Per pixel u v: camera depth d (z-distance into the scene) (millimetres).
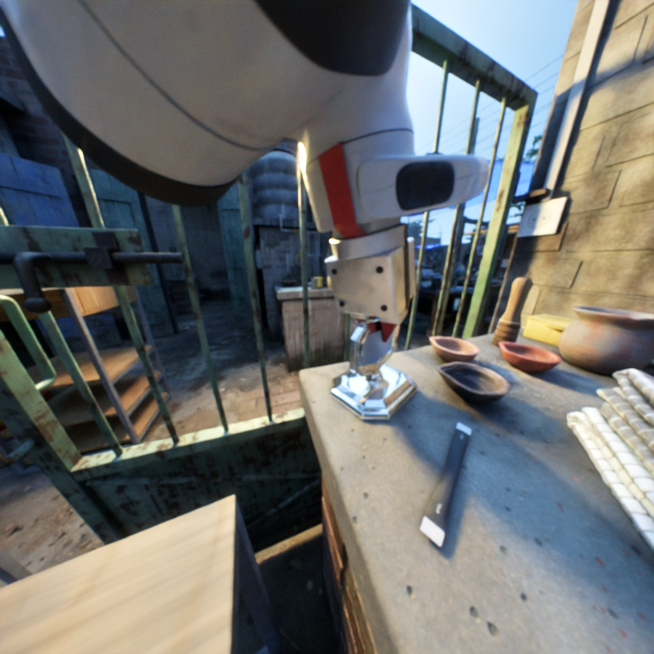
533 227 476
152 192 112
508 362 291
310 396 229
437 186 96
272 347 2314
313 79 59
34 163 1565
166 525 182
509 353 278
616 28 325
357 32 55
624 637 70
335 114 94
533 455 150
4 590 136
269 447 471
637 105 317
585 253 401
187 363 1890
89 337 771
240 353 2139
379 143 103
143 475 376
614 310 283
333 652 443
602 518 108
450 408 207
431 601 81
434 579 88
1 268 211
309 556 615
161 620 129
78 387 287
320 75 59
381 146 104
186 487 422
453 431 176
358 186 113
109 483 345
